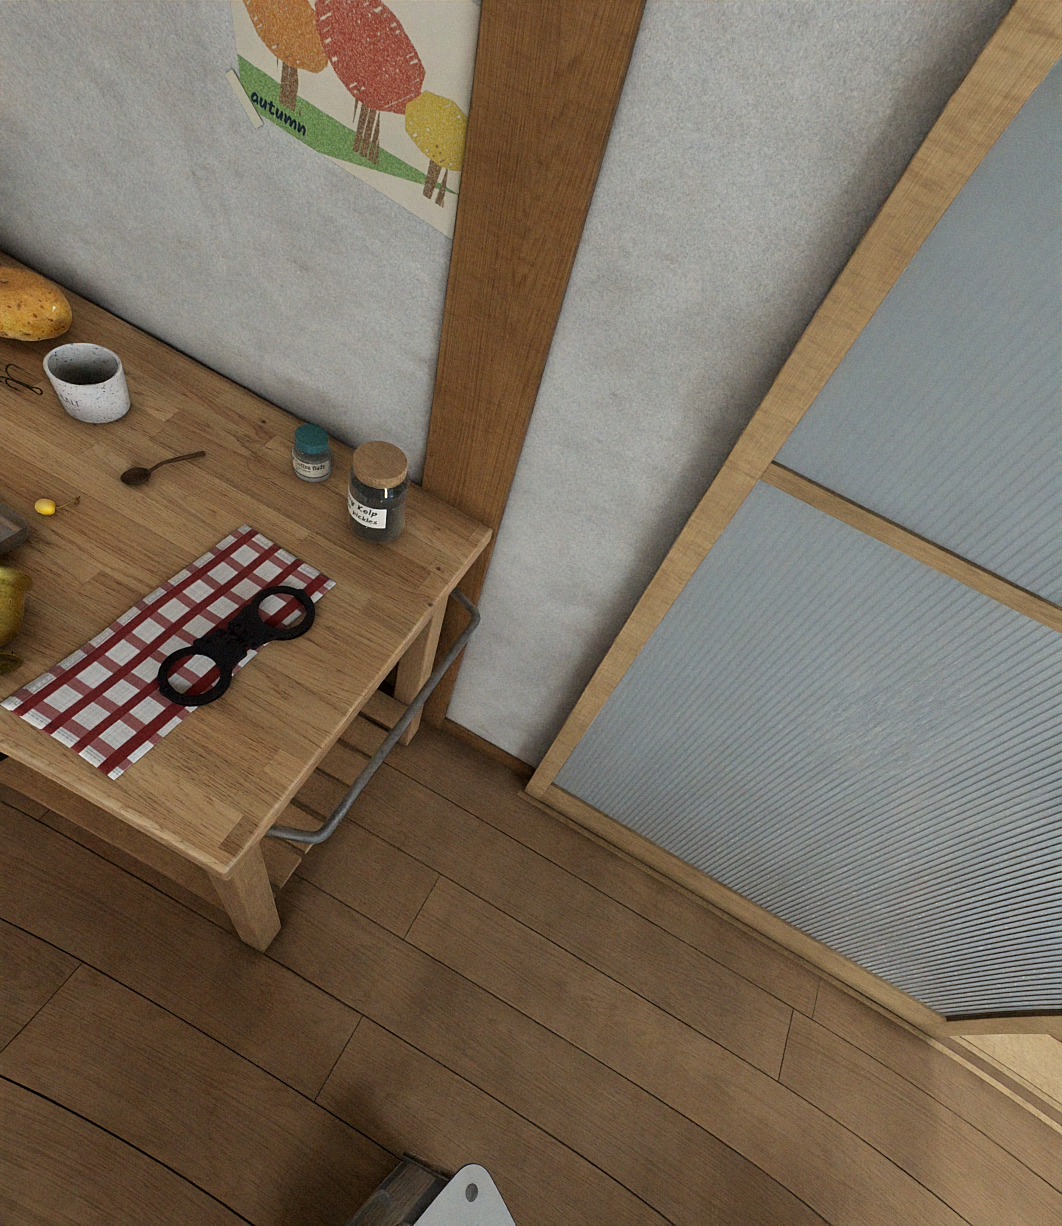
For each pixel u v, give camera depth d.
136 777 0.892
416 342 1.040
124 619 0.992
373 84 0.816
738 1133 1.580
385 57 0.792
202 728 0.941
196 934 1.541
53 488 1.079
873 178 0.676
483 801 1.829
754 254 0.762
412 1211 0.922
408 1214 0.920
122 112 1.000
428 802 1.796
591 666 1.410
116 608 1.002
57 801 1.411
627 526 1.105
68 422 1.147
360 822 1.734
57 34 0.973
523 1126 1.495
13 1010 1.428
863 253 0.682
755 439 0.862
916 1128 1.675
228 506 1.132
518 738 1.762
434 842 1.748
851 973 1.745
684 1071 1.615
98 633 0.977
